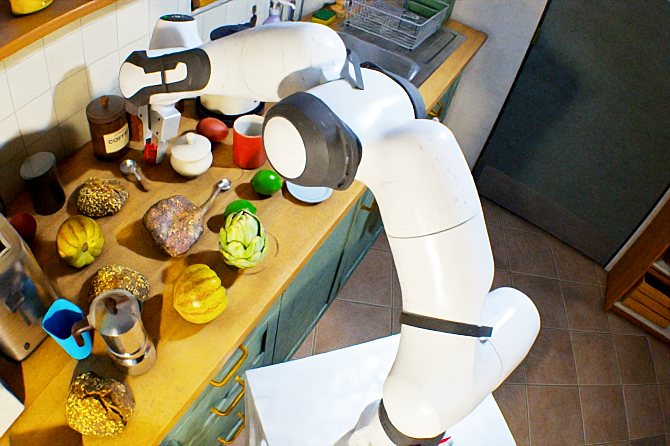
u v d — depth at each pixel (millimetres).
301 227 925
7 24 509
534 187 2258
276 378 829
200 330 736
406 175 448
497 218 2393
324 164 459
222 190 954
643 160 1809
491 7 1789
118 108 884
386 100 506
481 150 2295
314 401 811
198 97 1125
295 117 451
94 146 922
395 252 496
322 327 1792
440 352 471
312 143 450
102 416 565
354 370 868
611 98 1736
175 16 750
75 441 554
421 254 466
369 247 1923
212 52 572
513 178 2296
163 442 743
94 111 866
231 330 748
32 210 821
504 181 2336
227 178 979
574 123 1921
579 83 1788
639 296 1917
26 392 580
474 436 803
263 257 812
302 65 501
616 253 2188
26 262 556
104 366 652
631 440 1584
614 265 2219
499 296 569
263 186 927
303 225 929
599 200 2079
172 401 643
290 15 1355
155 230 798
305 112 450
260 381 819
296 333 1449
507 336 518
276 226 915
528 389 1730
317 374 850
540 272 2187
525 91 1967
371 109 486
